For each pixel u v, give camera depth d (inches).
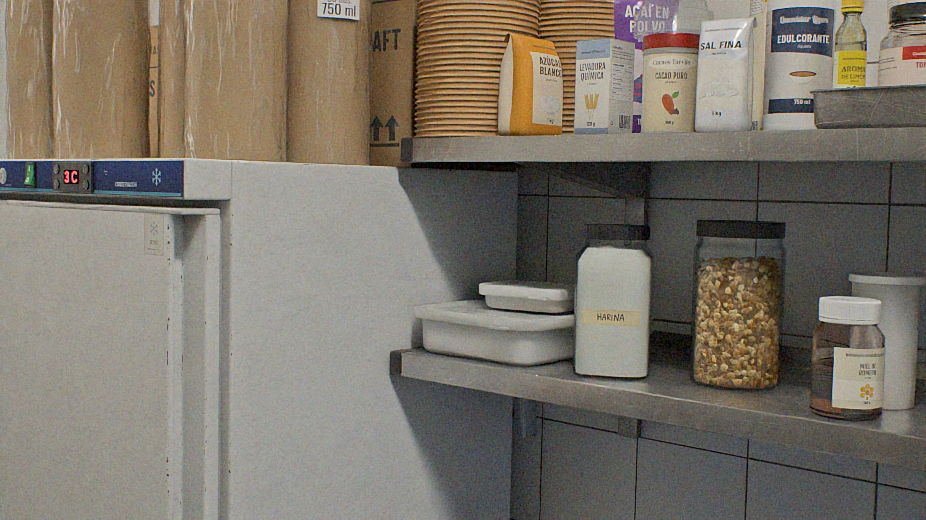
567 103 64.09
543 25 64.63
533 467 76.87
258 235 56.17
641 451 70.86
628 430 70.73
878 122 45.17
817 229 62.48
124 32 65.44
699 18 67.03
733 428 49.14
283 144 59.96
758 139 47.86
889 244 59.77
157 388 54.72
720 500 67.19
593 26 63.81
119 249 56.65
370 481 63.41
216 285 54.55
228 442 55.64
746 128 49.89
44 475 62.81
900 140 43.79
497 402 72.00
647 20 58.59
